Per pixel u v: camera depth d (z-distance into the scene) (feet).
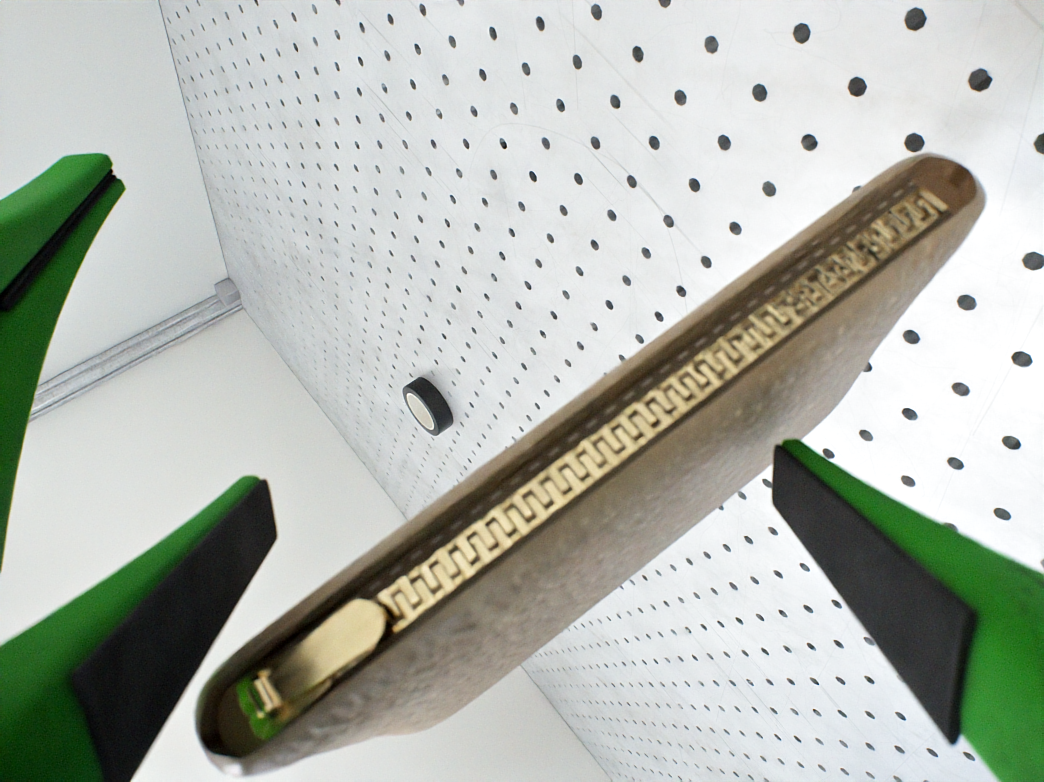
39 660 0.199
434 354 1.999
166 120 2.516
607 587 0.422
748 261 0.943
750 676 1.608
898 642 0.237
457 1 1.098
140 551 3.145
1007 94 0.612
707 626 1.634
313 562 3.318
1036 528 0.828
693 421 0.292
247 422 3.498
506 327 1.576
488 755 3.181
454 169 1.377
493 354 1.711
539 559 0.283
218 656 3.061
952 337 0.779
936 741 1.206
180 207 2.928
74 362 3.270
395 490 3.351
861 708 1.329
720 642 1.629
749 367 0.316
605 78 0.956
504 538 0.298
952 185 0.342
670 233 1.025
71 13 1.977
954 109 0.651
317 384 3.375
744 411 0.303
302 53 1.596
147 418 3.382
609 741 2.905
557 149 1.112
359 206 1.827
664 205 1.003
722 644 1.627
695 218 0.972
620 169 1.031
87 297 2.977
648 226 1.052
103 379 3.368
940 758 1.224
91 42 2.088
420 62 1.264
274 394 3.590
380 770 3.047
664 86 0.889
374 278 2.029
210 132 2.465
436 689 0.326
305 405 3.609
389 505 3.517
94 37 2.082
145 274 3.117
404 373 2.293
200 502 3.294
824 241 0.334
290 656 0.278
